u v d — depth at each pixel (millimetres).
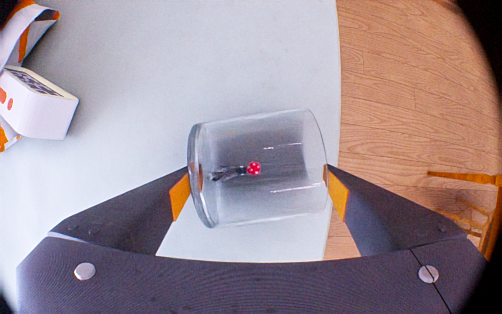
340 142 1089
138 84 226
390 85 1062
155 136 226
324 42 213
